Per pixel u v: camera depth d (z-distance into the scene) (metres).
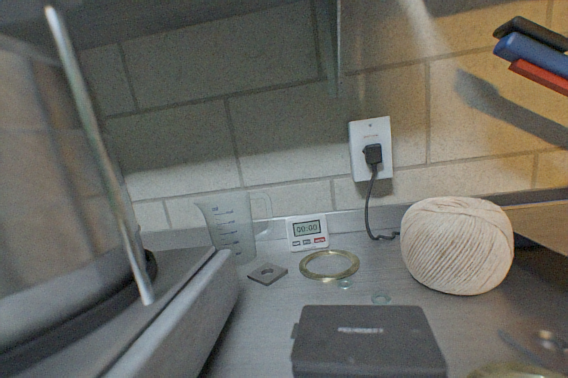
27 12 0.166
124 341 0.173
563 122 0.469
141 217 0.611
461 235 0.264
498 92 0.467
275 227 0.552
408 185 0.527
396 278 0.346
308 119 0.513
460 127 0.488
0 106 0.148
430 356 0.198
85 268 0.185
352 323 0.245
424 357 0.198
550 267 0.321
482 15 0.439
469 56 0.457
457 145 0.497
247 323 0.300
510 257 0.277
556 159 0.486
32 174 0.160
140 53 0.512
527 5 0.429
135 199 0.600
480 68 0.460
